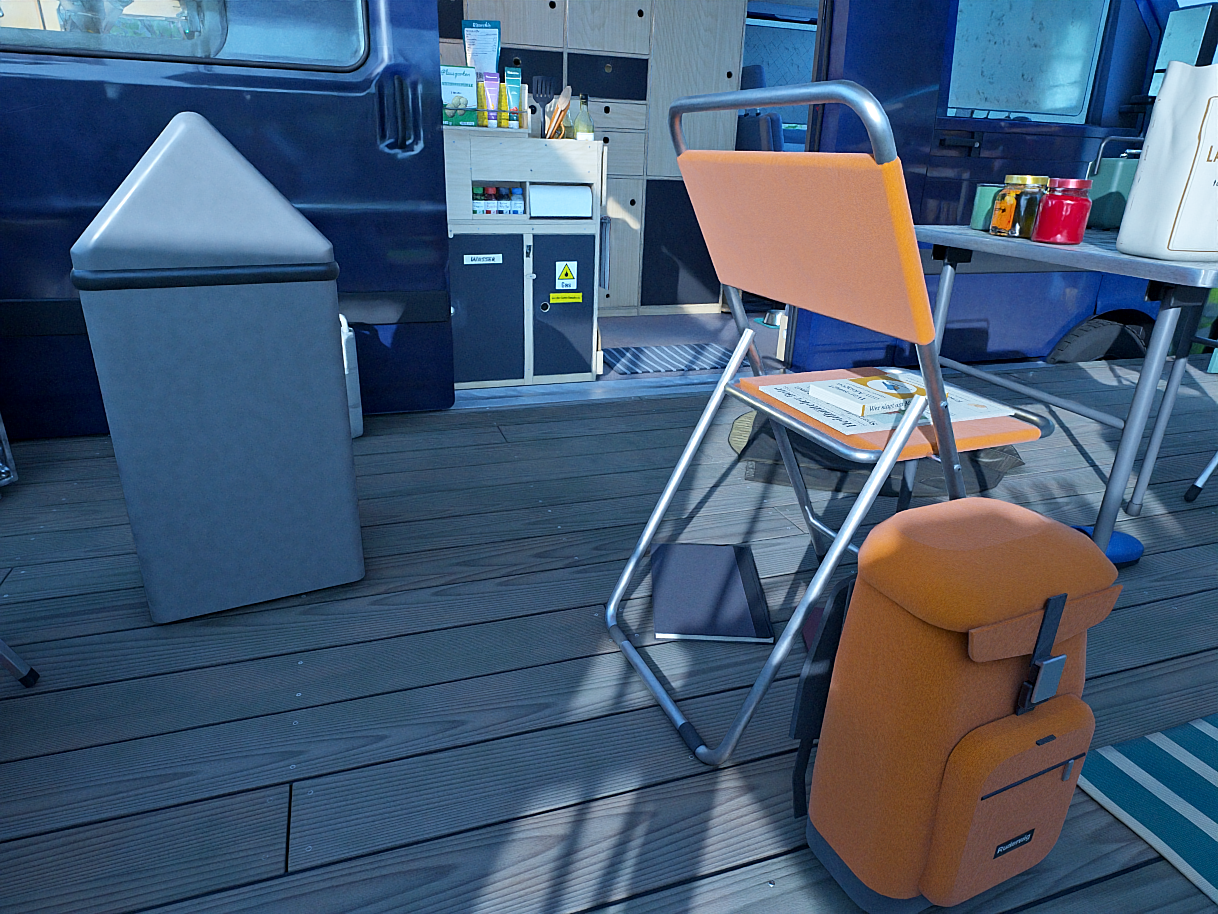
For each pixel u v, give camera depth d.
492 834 0.968
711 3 3.664
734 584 1.522
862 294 0.941
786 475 2.057
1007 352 3.360
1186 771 1.103
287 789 1.024
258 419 1.300
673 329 3.820
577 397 2.701
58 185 1.959
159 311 1.177
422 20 2.102
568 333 2.808
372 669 1.265
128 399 1.197
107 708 1.158
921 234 1.408
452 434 2.315
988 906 0.897
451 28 3.347
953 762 0.758
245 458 1.312
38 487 1.873
